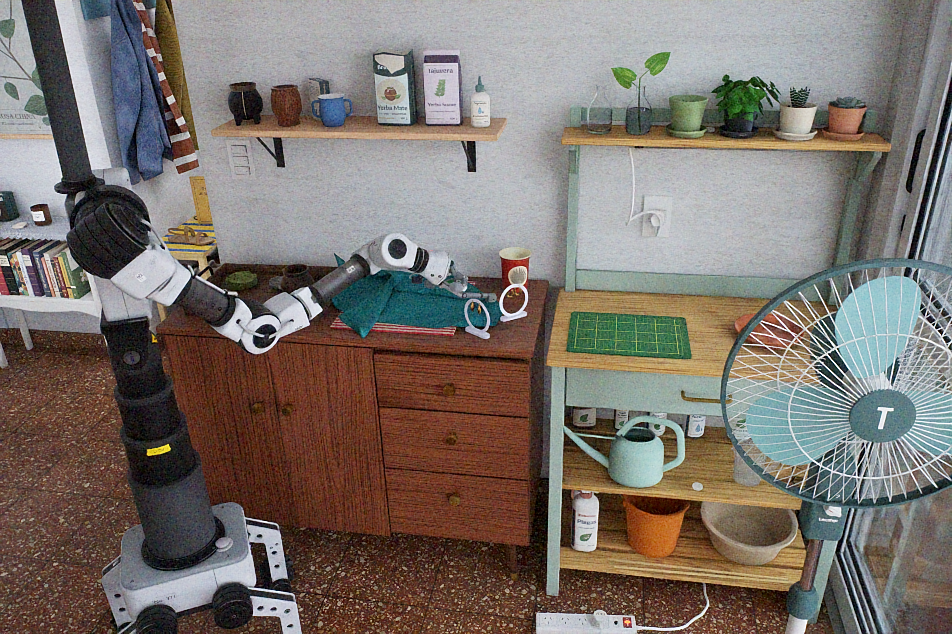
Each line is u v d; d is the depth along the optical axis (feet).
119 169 5.107
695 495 6.658
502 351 6.129
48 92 4.500
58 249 10.629
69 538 8.141
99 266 4.283
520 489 6.744
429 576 7.554
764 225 6.754
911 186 5.940
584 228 7.048
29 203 10.880
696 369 5.907
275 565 7.165
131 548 6.140
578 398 6.265
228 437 7.048
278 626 7.047
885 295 3.337
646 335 6.368
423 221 7.287
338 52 6.703
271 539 6.992
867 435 3.508
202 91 7.075
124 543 6.193
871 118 6.063
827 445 3.608
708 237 6.888
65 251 10.368
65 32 9.643
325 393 6.632
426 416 6.560
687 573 7.093
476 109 6.334
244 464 7.164
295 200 7.414
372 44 6.623
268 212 7.521
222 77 6.982
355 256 5.906
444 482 6.853
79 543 8.071
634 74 6.127
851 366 3.567
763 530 7.569
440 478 6.841
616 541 7.510
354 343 6.334
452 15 6.404
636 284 7.100
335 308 6.841
